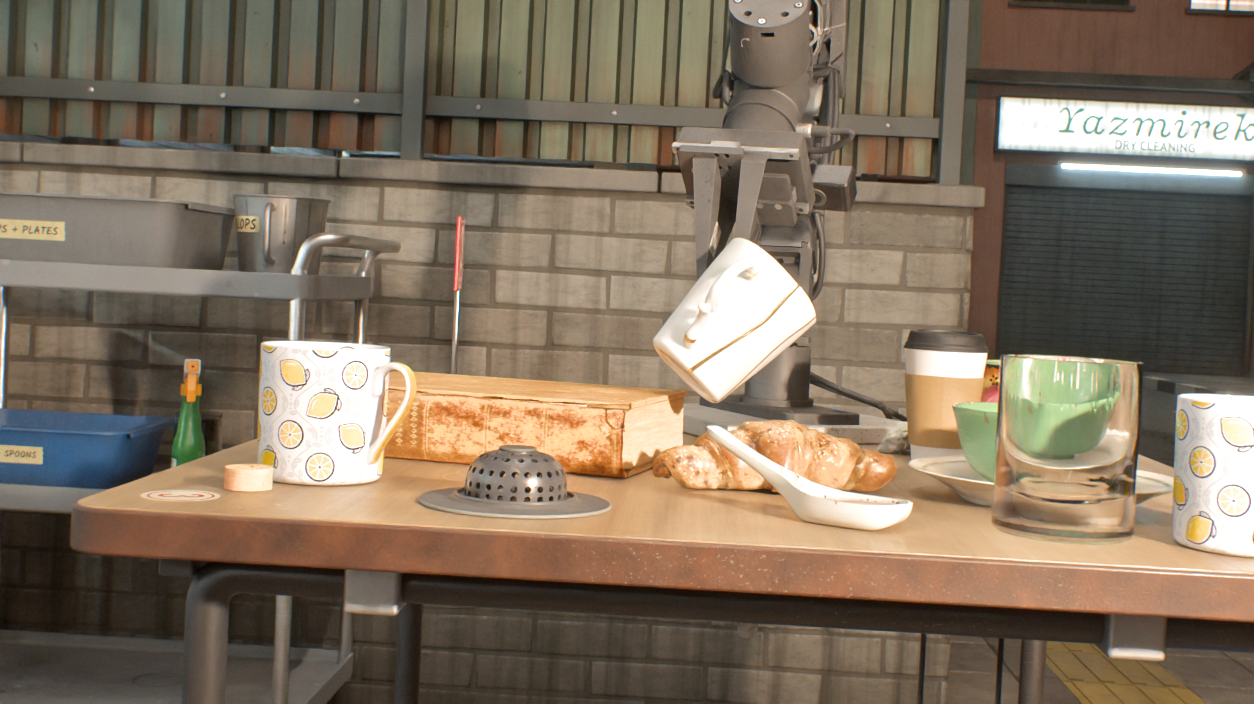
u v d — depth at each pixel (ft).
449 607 9.538
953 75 9.502
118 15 9.908
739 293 3.523
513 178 9.388
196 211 8.103
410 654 4.975
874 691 9.433
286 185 9.525
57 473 7.990
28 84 9.889
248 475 2.881
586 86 9.835
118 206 7.773
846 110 9.786
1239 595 2.542
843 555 2.569
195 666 2.832
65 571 9.636
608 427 3.334
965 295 9.345
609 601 2.796
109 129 10.000
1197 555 2.697
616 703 9.507
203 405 9.586
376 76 9.897
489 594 2.805
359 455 3.031
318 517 2.633
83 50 9.923
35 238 7.822
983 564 2.559
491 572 2.596
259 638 9.603
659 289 9.433
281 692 7.586
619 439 3.327
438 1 9.812
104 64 9.992
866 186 9.296
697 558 2.580
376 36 9.911
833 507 2.794
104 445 7.958
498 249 9.476
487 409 3.416
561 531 2.614
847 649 9.431
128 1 9.903
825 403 9.418
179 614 9.612
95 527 2.625
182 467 3.182
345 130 9.860
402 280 9.502
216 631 2.841
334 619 9.569
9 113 9.988
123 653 9.054
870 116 9.660
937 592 2.564
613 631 9.494
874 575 2.568
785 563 2.574
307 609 9.578
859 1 9.768
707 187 3.721
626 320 9.446
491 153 9.891
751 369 3.574
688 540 2.590
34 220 7.807
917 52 9.687
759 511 2.965
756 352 3.546
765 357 3.575
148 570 9.610
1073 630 2.762
